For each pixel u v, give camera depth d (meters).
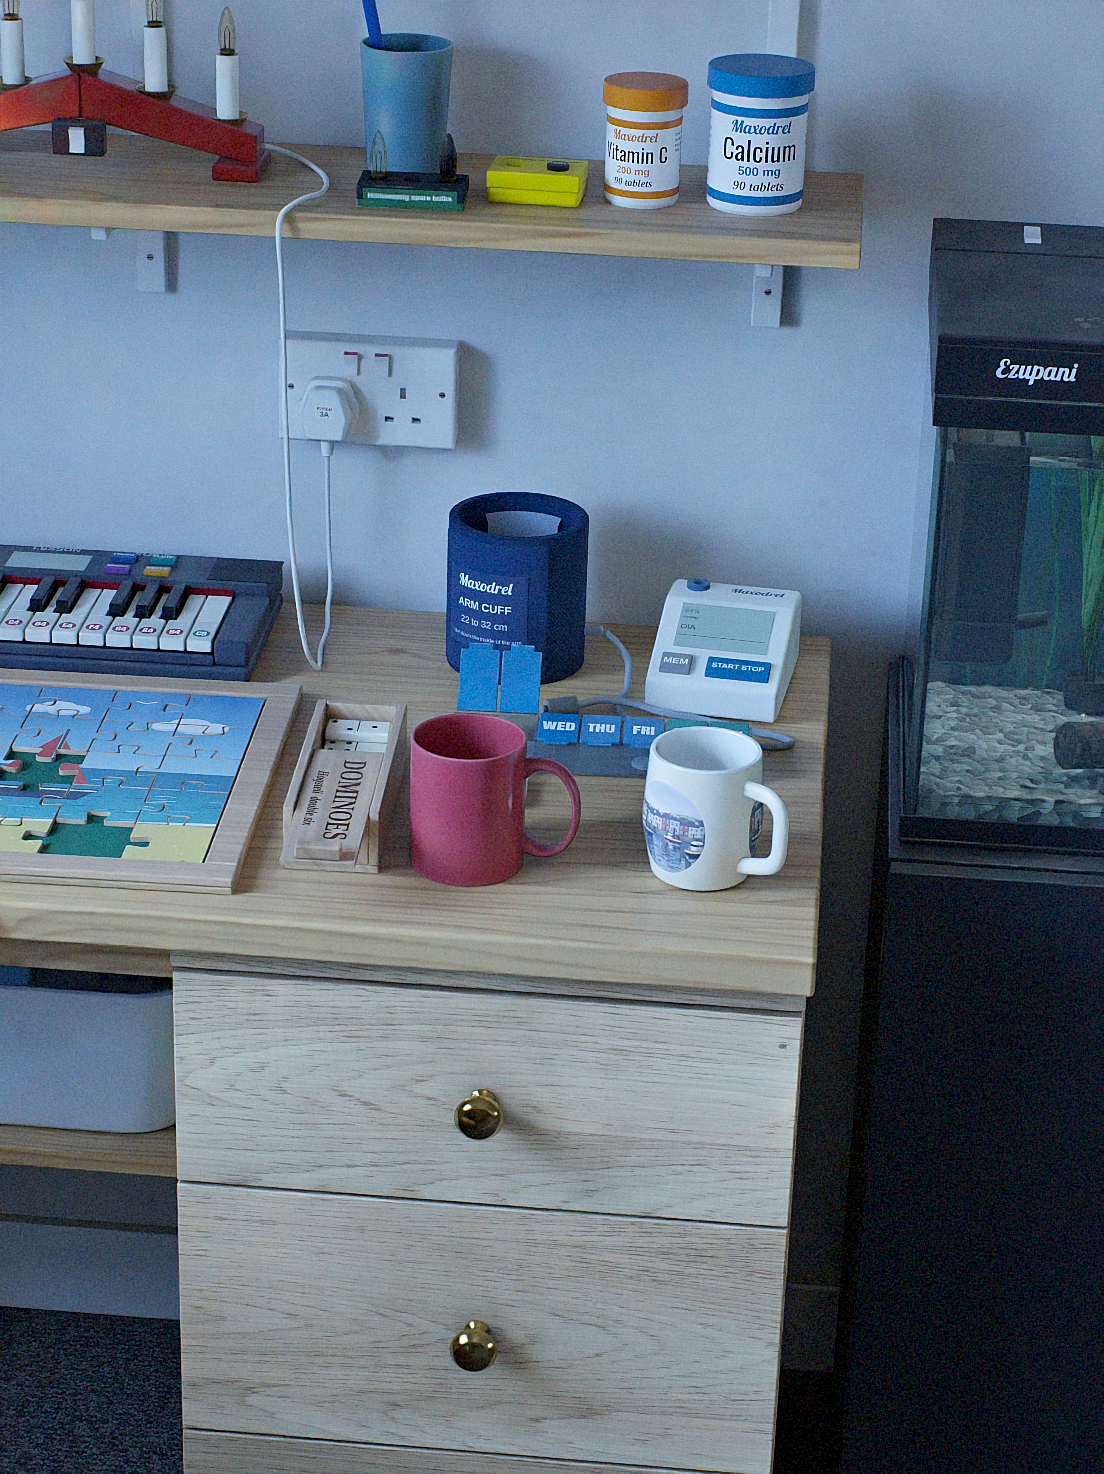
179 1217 2.302
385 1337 2.328
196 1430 2.380
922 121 2.503
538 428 2.636
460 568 2.527
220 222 2.361
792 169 2.378
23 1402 2.895
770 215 2.386
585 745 2.450
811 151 2.521
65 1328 3.001
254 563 2.649
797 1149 2.894
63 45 2.542
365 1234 2.293
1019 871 2.325
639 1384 2.324
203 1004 2.228
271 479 2.676
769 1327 2.293
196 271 2.608
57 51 2.544
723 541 2.661
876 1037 2.378
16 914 2.188
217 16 2.521
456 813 2.203
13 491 2.702
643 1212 2.264
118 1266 2.997
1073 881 2.313
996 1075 2.379
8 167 2.447
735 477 2.637
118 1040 2.512
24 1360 2.953
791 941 2.168
